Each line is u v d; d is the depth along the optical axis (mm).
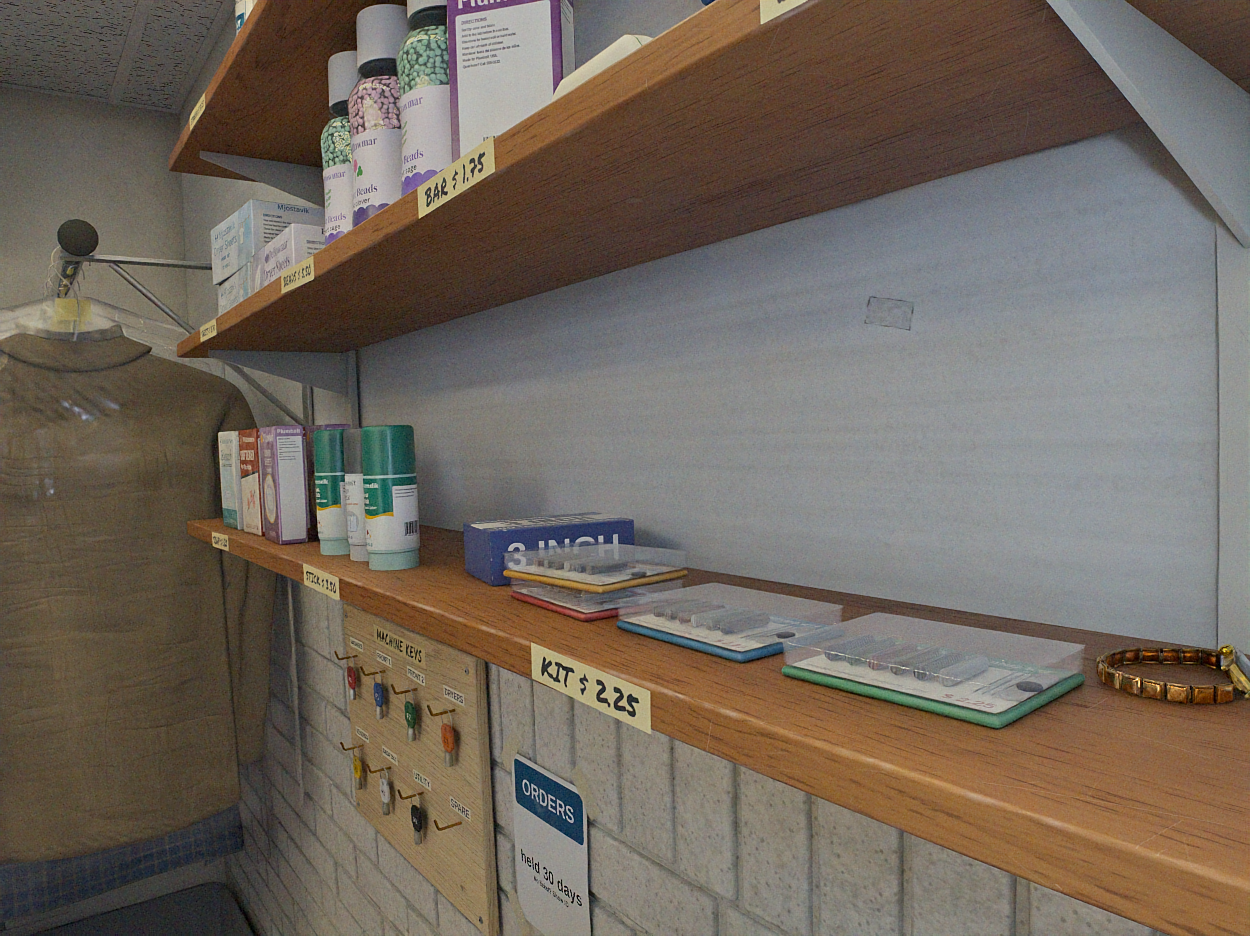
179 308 2045
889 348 451
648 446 622
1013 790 206
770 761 261
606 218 460
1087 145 362
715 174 387
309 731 1415
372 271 578
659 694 304
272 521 798
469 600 481
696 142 342
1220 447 317
